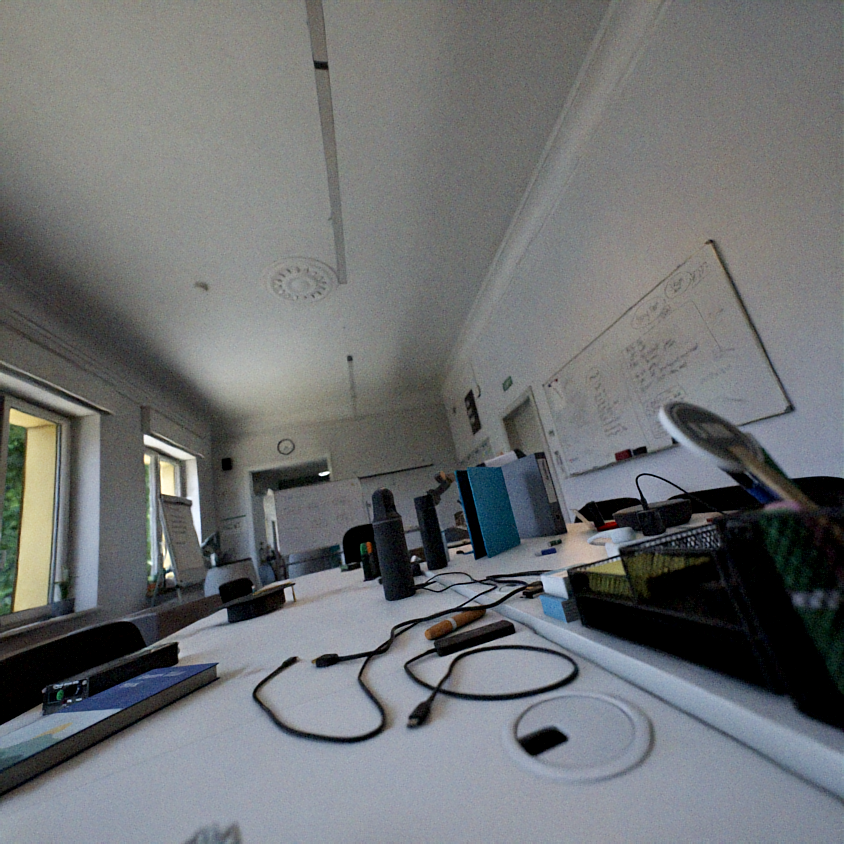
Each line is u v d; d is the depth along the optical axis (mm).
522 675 333
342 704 356
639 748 214
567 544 1048
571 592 397
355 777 245
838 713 181
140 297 3566
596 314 2979
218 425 6922
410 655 467
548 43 2333
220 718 411
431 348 5930
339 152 2651
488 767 226
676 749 211
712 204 2009
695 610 242
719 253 2007
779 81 1703
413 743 267
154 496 5168
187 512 4427
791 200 1702
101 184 2558
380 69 2254
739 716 208
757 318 1882
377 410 7636
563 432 3683
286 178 2748
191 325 4107
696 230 2106
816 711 190
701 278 2097
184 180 2622
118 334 4008
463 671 369
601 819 178
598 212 2786
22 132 2241
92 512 3734
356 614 803
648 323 2484
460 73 2364
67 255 3012
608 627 325
